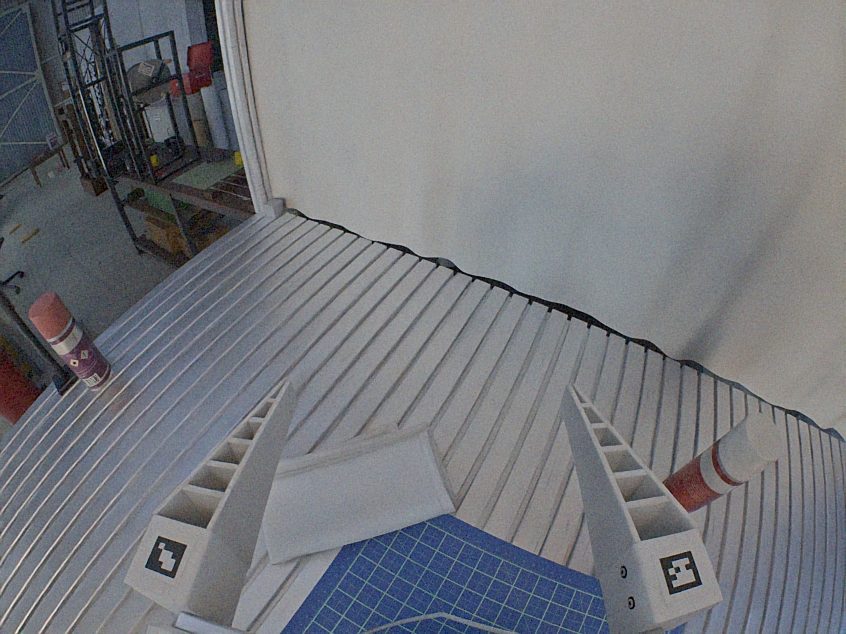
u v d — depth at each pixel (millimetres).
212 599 67
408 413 533
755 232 385
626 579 70
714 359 556
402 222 752
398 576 363
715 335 533
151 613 292
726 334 517
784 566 303
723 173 375
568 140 474
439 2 412
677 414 526
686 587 57
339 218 836
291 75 615
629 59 355
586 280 623
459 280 720
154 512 75
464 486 458
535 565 370
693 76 325
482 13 408
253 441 105
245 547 89
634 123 412
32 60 3745
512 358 592
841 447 419
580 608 327
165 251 2073
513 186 575
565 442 489
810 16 168
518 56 424
